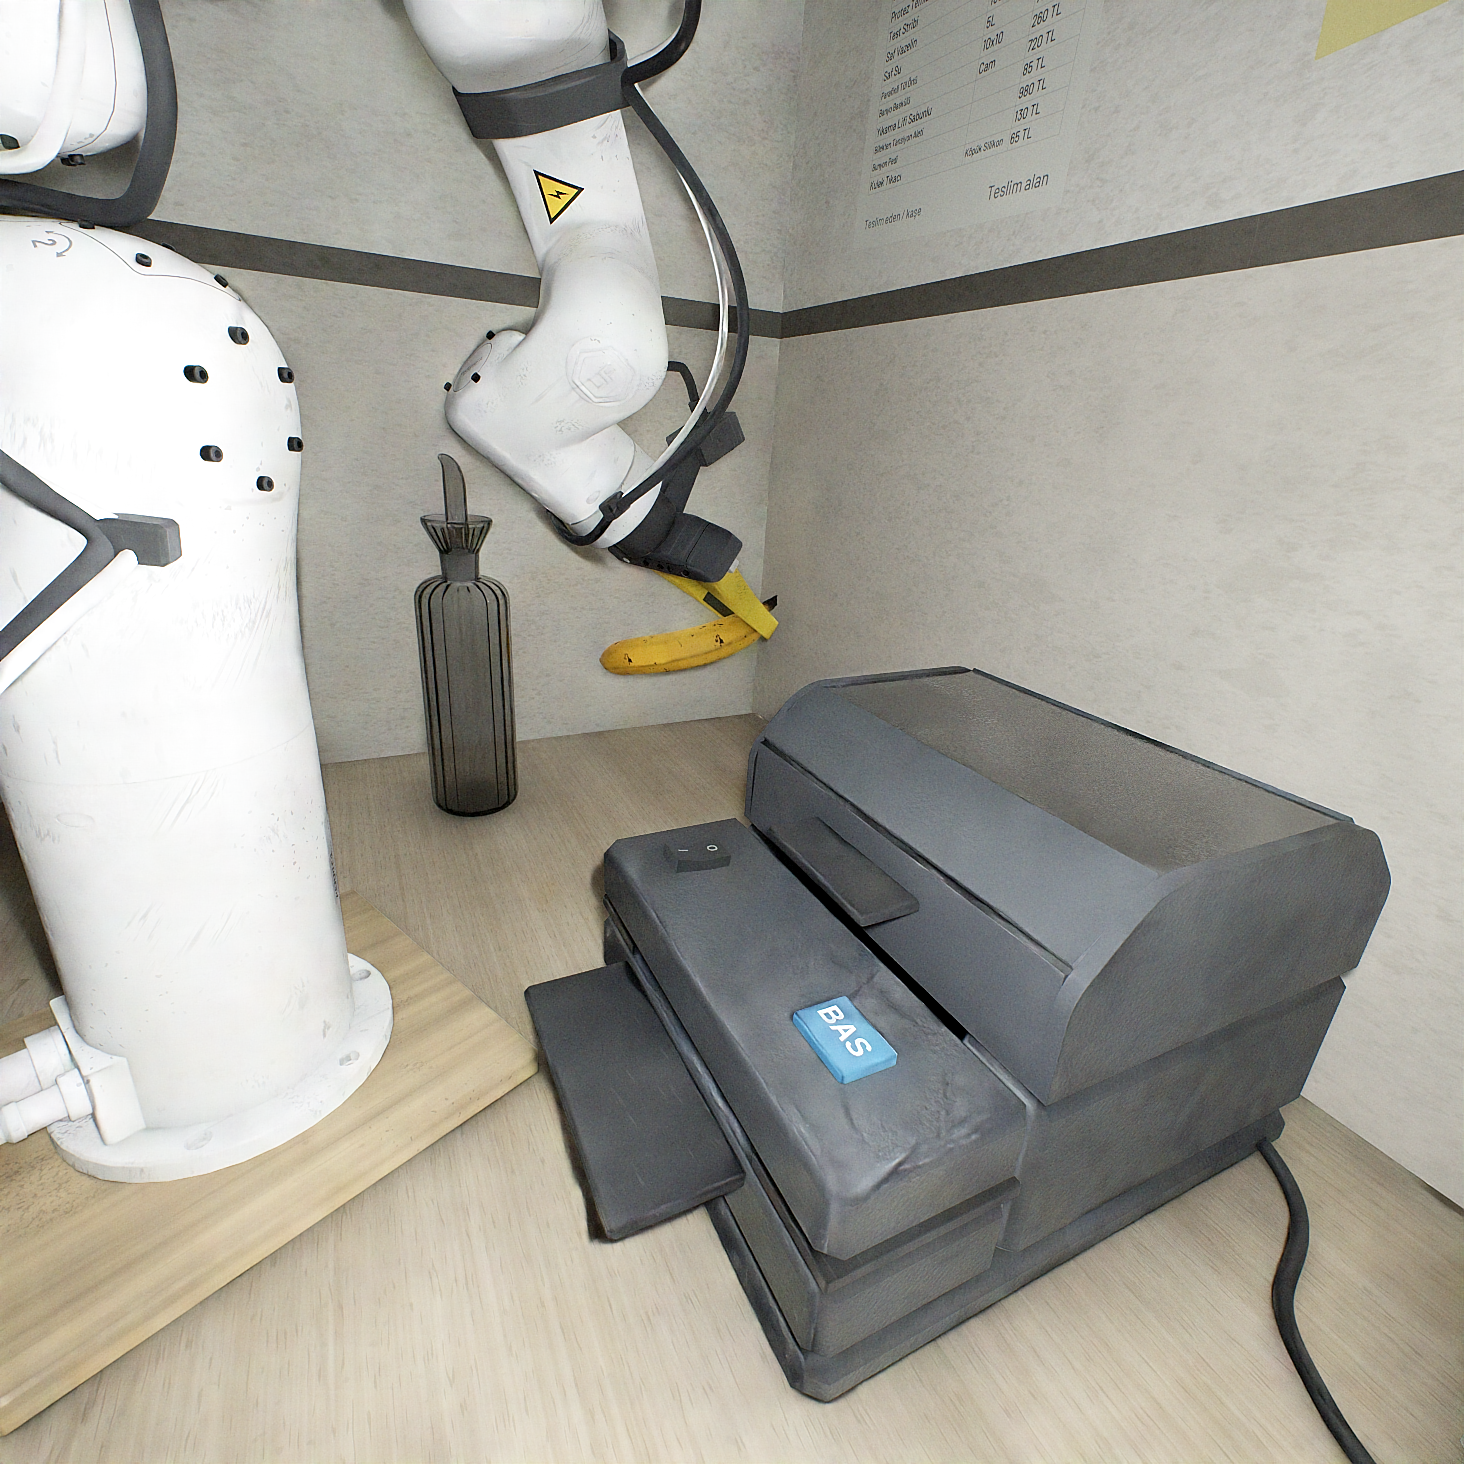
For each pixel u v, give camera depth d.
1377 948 0.346
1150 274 0.403
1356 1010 0.357
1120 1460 0.236
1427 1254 0.304
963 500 0.539
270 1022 0.298
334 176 0.543
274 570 0.263
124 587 0.224
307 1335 0.254
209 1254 0.261
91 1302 0.247
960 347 0.526
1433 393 0.308
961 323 0.522
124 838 0.250
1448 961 0.324
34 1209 0.273
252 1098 0.302
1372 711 0.338
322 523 0.613
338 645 0.649
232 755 0.261
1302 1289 0.288
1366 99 0.318
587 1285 0.273
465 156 0.572
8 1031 0.347
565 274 0.425
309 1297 0.265
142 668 0.235
